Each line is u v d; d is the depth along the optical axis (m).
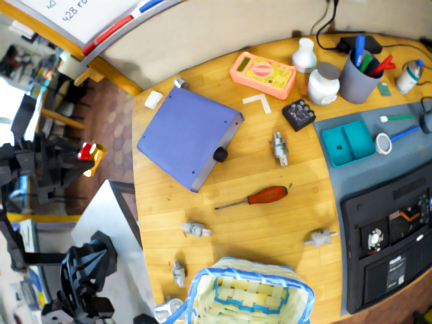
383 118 0.230
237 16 0.283
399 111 0.213
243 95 0.363
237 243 0.323
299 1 0.222
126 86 0.450
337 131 0.276
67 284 0.198
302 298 0.195
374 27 0.213
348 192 0.256
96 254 0.240
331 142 0.279
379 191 0.209
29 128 1.373
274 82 0.309
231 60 0.389
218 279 0.311
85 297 0.196
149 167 0.426
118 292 0.578
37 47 1.270
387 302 0.541
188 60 0.408
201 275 0.214
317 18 0.260
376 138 0.230
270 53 0.353
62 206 1.922
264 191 0.300
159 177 0.410
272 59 0.349
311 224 0.278
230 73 0.347
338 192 0.265
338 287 0.230
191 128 0.330
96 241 0.610
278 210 0.305
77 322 0.807
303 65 0.293
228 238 0.331
